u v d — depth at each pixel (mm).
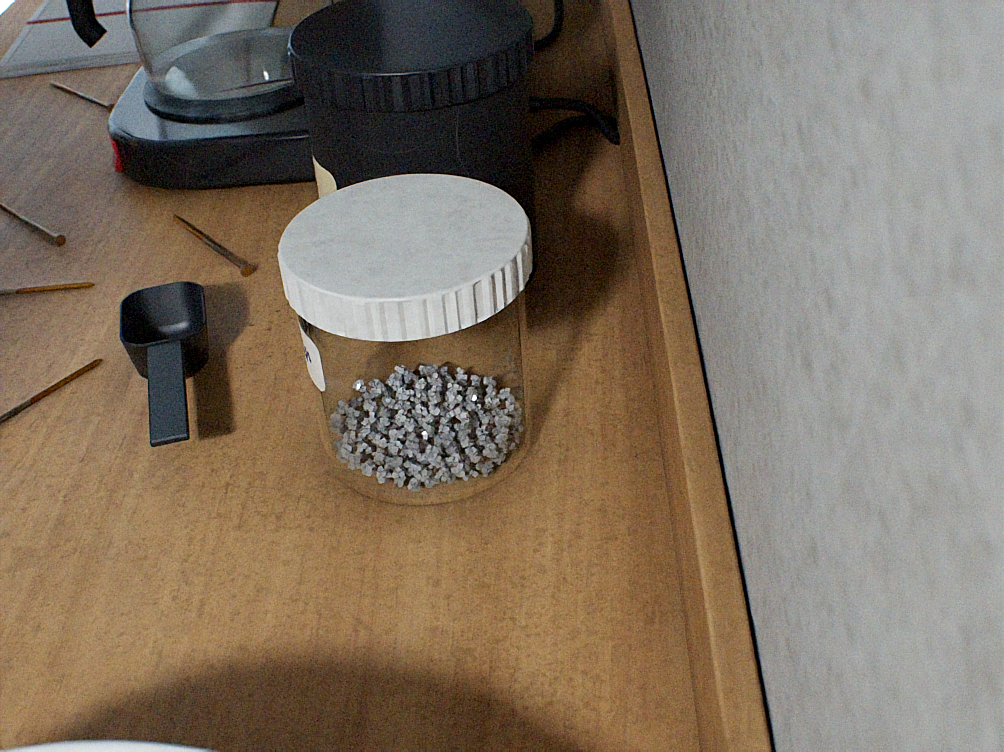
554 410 537
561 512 485
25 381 581
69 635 448
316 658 433
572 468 506
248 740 406
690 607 408
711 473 408
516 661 427
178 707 419
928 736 181
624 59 689
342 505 497
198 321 596
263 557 476
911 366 185
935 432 174
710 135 414
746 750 320
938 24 162
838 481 240
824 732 260
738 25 338
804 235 263
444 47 533
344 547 477
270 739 406
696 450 417
